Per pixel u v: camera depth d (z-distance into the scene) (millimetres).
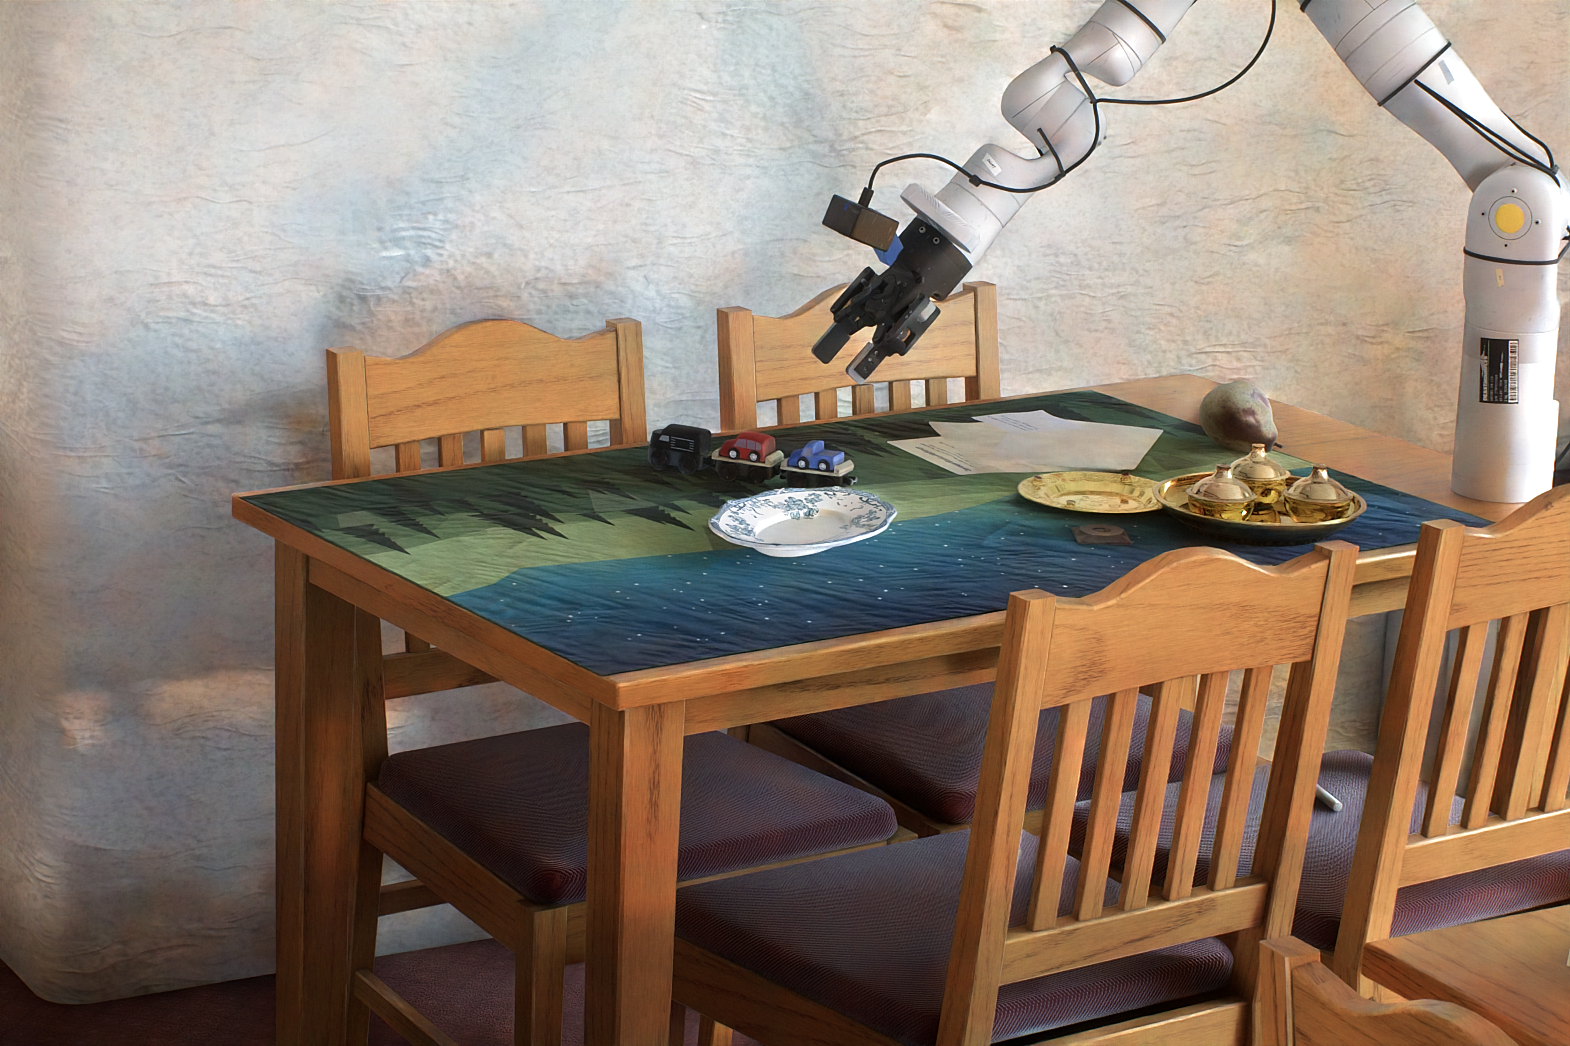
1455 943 2693
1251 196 4969
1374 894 3502
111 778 4364
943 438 4043
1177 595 3206
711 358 4623
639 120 4496
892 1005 3334
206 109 4229
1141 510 3746
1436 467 4016
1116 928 3317
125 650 4335
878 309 3833
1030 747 3169
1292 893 3421
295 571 3698
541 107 4430
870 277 3894
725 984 3495
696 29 4505
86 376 4231
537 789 3782
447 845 3762
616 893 3290
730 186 4579
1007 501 3807
